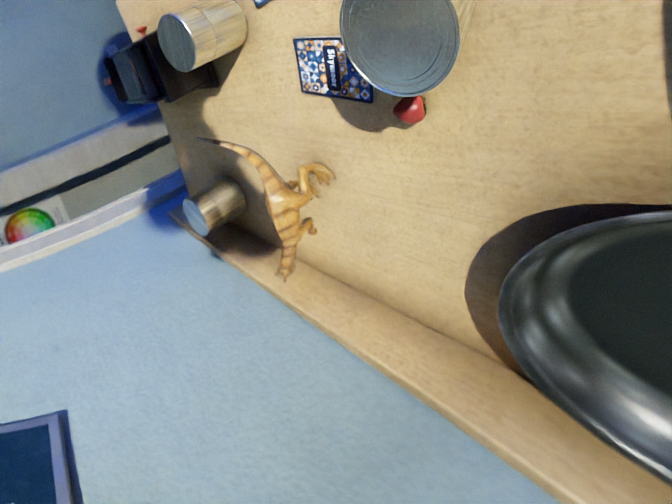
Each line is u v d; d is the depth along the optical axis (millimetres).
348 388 101
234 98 376
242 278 352
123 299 437
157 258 513
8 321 476
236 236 430
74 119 2292
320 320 187
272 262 325
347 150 203
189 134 548
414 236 119
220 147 451
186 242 520
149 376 258
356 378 104
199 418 168
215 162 481
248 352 223
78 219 798
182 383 226
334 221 228
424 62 74
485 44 58
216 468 102
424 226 110
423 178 115
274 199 247
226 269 391
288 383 151
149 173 2308
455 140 86
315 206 259
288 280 275
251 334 246
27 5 2324
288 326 222
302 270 274
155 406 208
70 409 243
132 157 2306
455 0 52
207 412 171
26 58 2295
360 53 115
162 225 624
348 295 187
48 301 507
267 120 320
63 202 2242
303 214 282
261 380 175
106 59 607
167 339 310
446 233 87
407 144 132
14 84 2275
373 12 99
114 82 621
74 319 430
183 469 115
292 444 87
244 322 271
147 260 521
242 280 348
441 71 64
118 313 407
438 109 100
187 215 465
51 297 517
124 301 431
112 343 344
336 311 181
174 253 504
